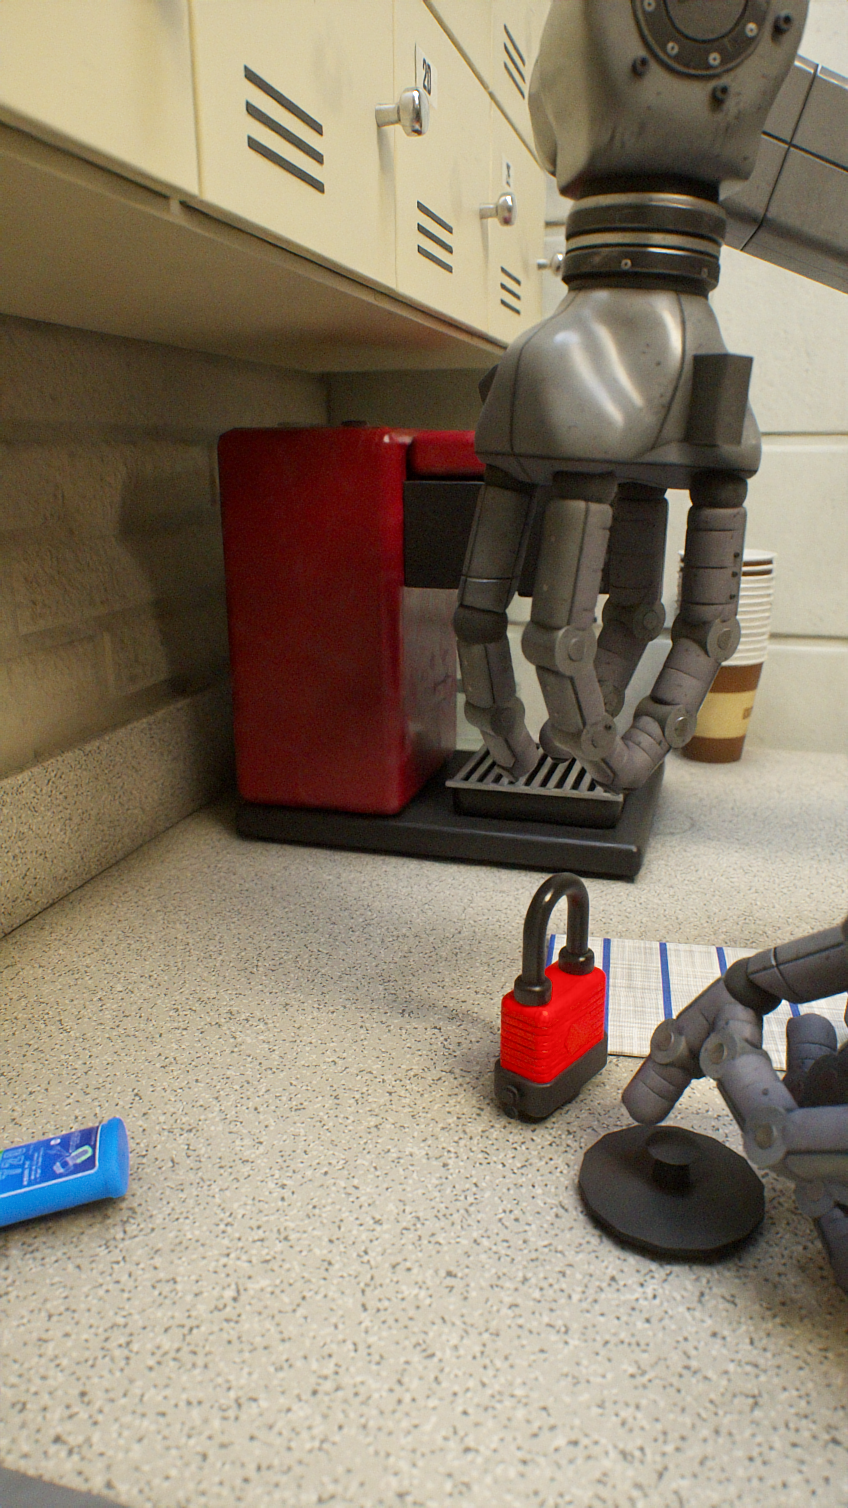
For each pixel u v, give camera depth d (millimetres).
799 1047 414
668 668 433
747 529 1057
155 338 768
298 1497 303
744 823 853
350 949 638
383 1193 427
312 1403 333
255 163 413
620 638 462
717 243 378
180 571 874
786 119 424
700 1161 432
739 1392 337
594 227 368
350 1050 530
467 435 693
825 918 679
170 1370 345
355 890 724
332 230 493
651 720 429
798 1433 323
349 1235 404
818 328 990
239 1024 554
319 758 772
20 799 657
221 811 884
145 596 818
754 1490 305
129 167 333
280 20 424
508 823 768
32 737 702
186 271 485
